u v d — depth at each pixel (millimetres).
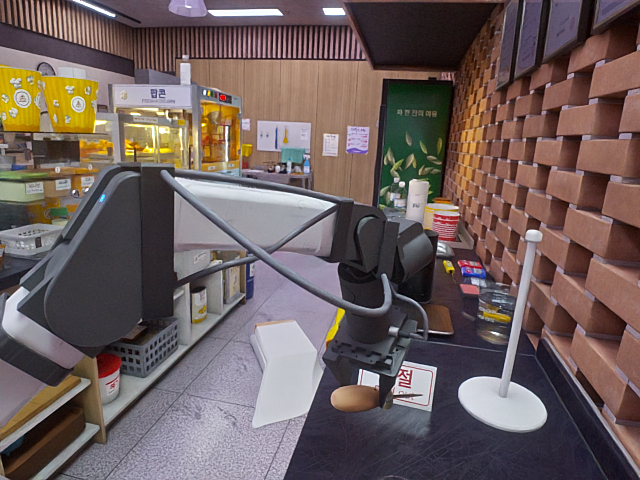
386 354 479
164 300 291
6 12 5130
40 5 5617
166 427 1836
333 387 728
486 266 1557
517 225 1161
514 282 1137
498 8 1726
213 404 2018
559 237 849
